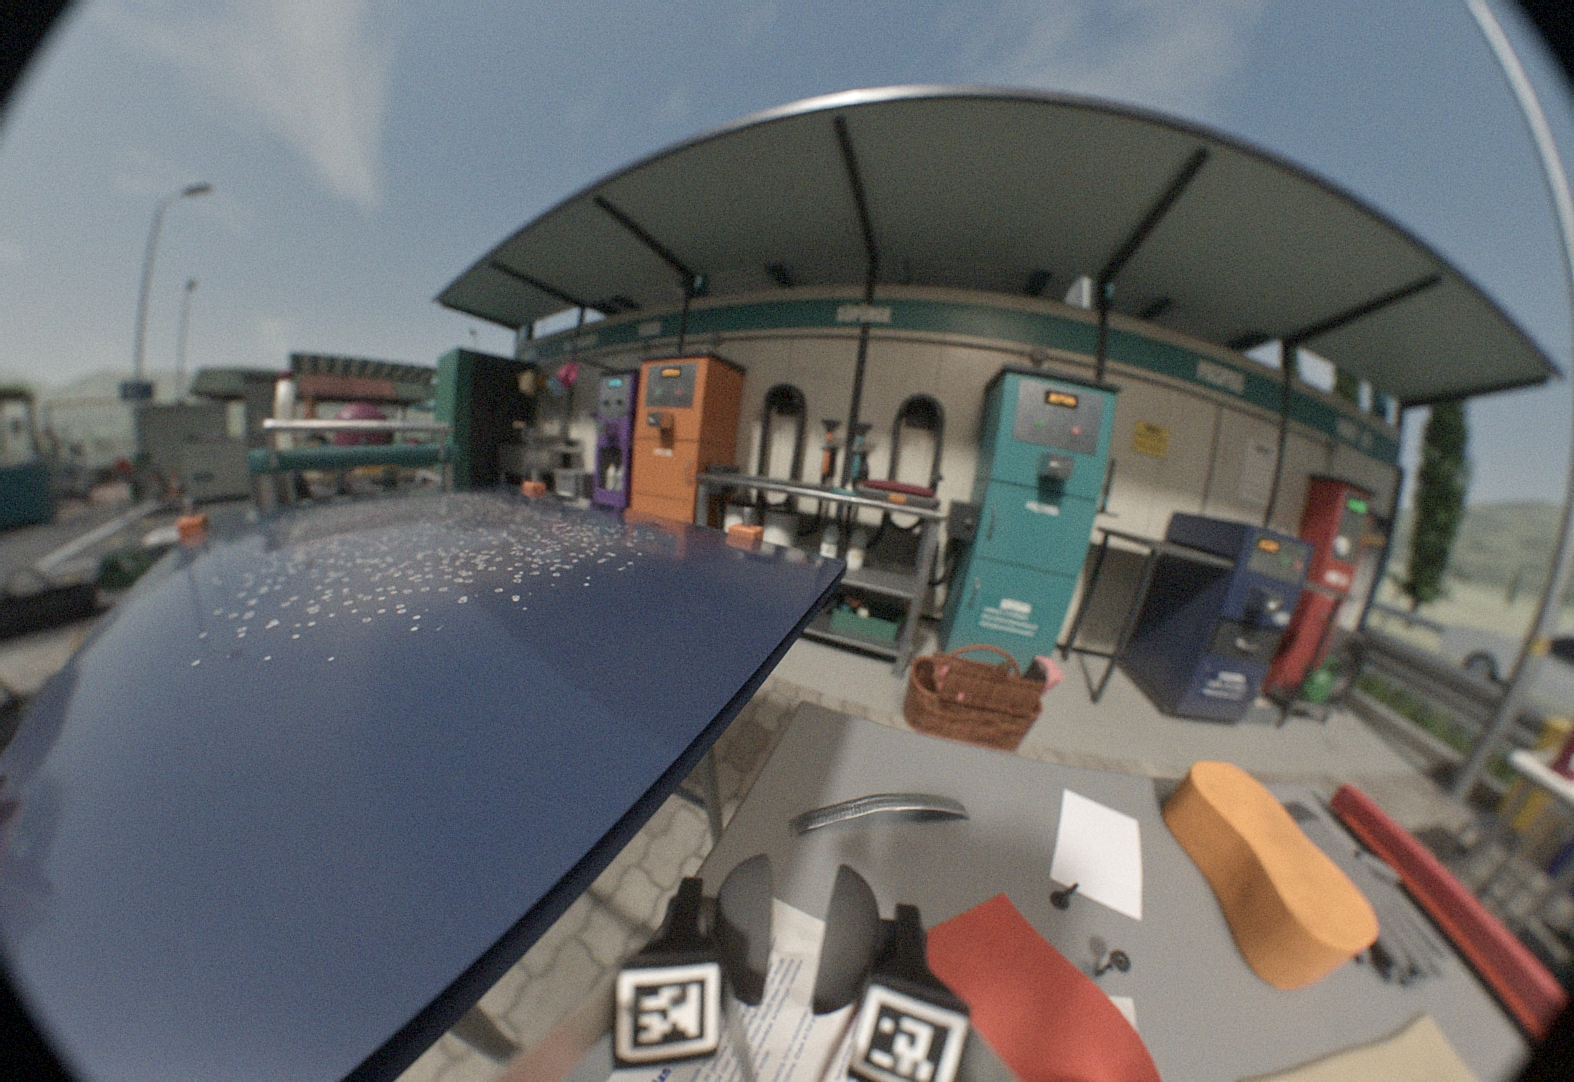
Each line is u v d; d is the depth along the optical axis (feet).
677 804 2.440
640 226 5.417
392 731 0.216
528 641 0.440
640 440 6.923
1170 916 0.355
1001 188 3.387
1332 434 2.628
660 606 0.650
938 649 5.736
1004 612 4.912
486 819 0.191
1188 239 2.587
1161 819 0.648
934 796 0.801
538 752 0.277
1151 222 2.613
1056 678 3.158
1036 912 0.489
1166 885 0.438
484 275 6.467
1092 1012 0.220
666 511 6.967
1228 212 1.773
